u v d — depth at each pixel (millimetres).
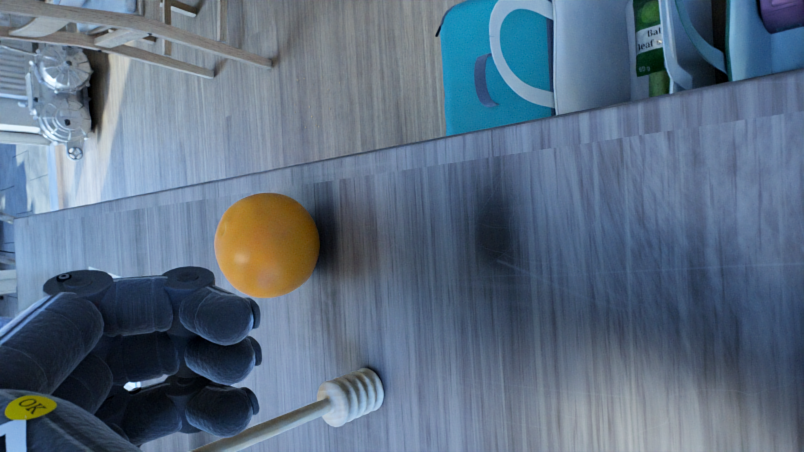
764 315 145
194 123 2180
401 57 1415
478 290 207
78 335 128
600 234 174
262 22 1830
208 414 158
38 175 3674
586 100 863
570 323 183
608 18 964
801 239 139
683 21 555
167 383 167
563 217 183
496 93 923
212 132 2088
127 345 154
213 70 2061
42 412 90
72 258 529
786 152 140
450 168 214
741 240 148
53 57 2658
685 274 158
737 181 148
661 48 941
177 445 391
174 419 162
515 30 891
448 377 219
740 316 149
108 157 2814
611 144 171
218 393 162
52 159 3432
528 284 193
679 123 157
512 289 197
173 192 377
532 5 764
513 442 200
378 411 248
